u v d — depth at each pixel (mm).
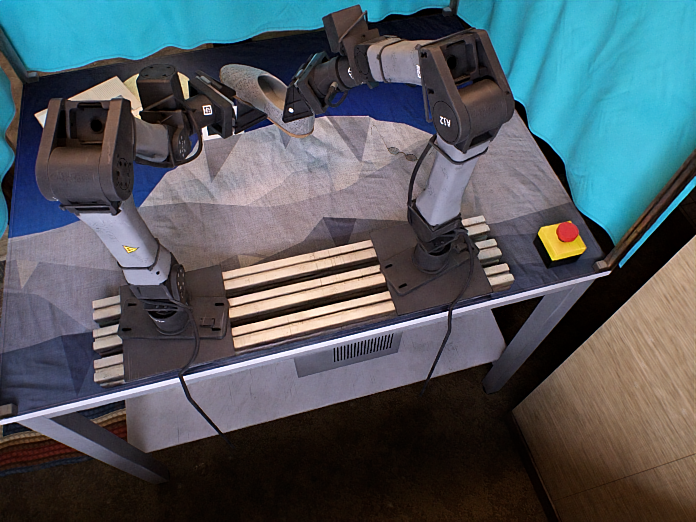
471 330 1636
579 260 1044
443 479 1624
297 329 910
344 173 1150
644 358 973
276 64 1337
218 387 1525
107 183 565
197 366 913
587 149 1047
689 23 759
